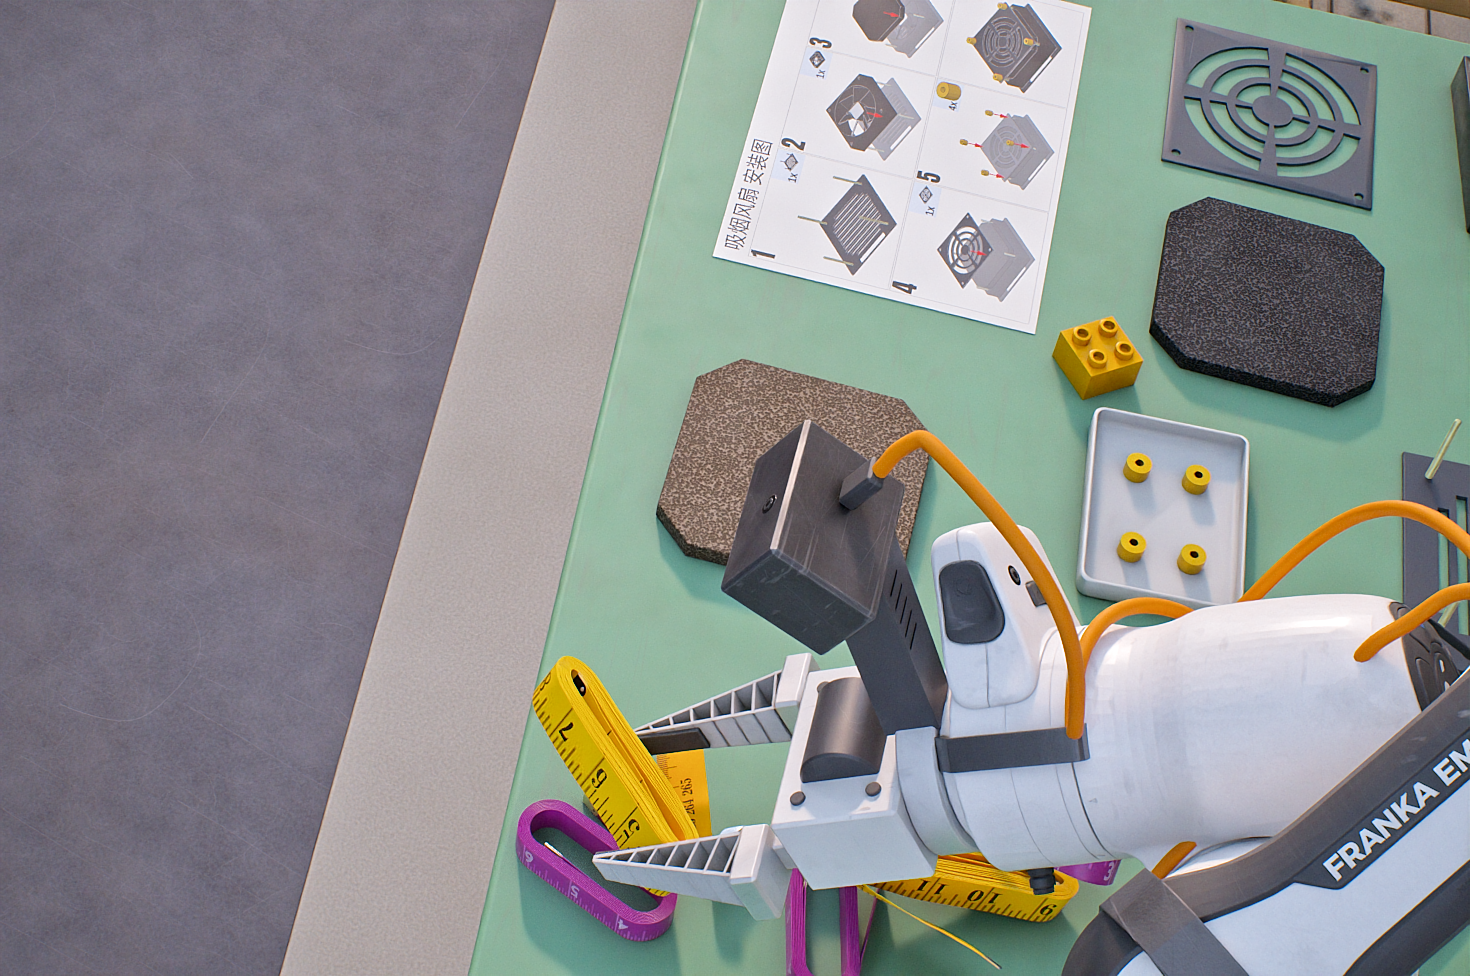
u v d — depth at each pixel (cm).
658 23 257.4
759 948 115.9
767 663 124.9
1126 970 87.5
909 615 97.5
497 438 224.5
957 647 99.3
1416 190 150.2
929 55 151.2
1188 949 86.3
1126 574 130.4
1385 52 157.0
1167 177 148.0
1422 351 142.7
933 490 132.4
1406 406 140.1
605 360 231.1
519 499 221.0
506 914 115.2
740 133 145.5
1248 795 94.3
